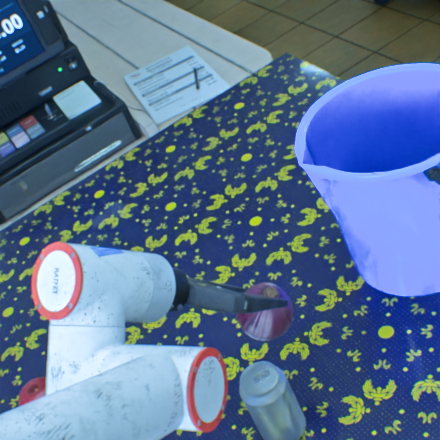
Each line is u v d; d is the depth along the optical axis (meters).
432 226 1.045
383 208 1.026
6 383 1.326
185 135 1.742
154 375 0.661
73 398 0.575
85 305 0.745
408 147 1.227
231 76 1.961
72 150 1.795
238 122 1.703
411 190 0.996
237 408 1.110
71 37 2.564
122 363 0.722
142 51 2.274
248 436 1.067
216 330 1.243
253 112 1.713
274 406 0.970
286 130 1.611
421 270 1.105
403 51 3.410
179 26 2.317
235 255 1.367
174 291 0.834
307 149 1.085
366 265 1.154
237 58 2.025
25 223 1.700
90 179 1.744
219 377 0.732
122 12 2.572
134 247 1.491
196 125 1.758
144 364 0.673
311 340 1.157
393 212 1.027
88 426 0.559
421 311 1.125
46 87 1.939
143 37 2.350
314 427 1.040
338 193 1.057
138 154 1.752
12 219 1.811
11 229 1.702
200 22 2.284
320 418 1.048
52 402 0.561
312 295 1.227
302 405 1.074
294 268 1.288
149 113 1.945
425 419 0.990
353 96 1.170
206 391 0.706
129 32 2.419
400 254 1.087
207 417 0.706
